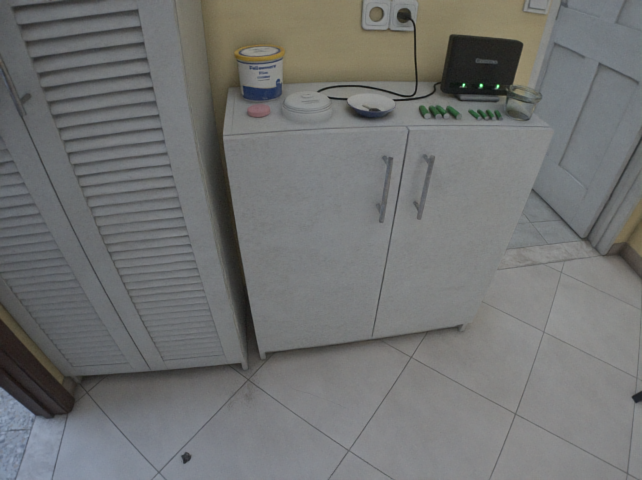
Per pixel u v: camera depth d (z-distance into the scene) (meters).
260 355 1.292
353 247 0.989
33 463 0.981
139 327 1.008
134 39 0.541
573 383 1.253
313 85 0.957
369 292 1.125
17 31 0.487
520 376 1.279
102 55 0.548
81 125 0.623
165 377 1.239
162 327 1.032
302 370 1.289
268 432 1.124
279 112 0.823
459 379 1.274
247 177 0.795
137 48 0.556
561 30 1.703
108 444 1.051
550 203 2.039
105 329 0.996
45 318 0.931
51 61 0.534
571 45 1.667
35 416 1.088
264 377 1.263
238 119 0.794
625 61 1.411
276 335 1.193
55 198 0.697
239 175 0.789
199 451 1.065
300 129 0.764
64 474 0.970
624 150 1.509
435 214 0.960
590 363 1.313
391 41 0.930
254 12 0.828
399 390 1.243
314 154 0.787
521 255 1.745
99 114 0.614
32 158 0.630
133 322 0.990
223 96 0.957
